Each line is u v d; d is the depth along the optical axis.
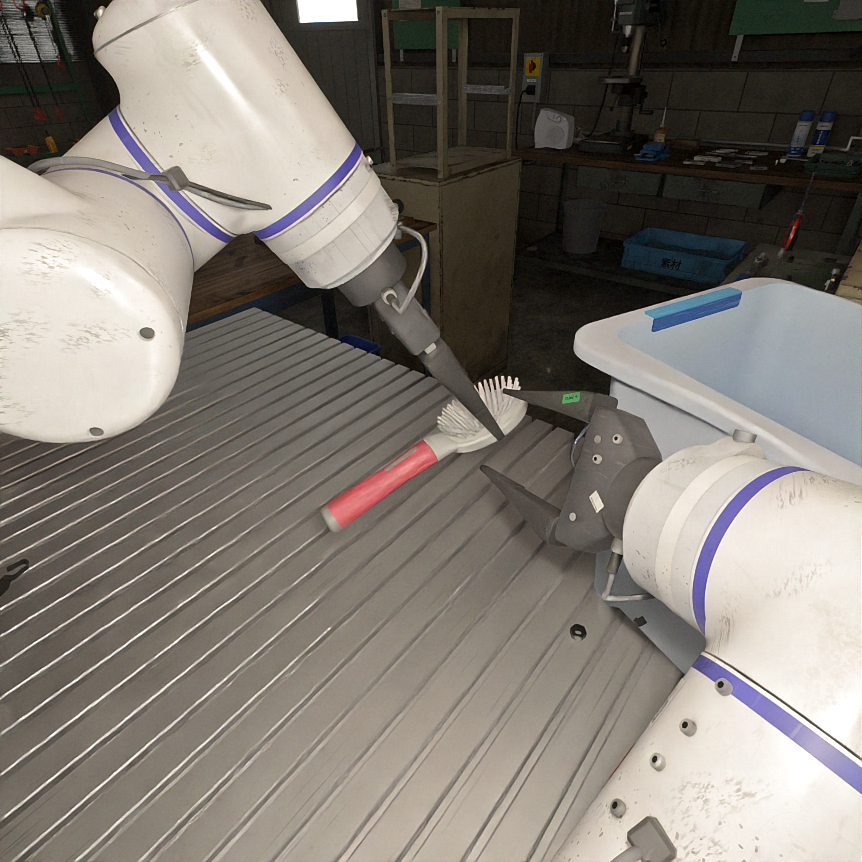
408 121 4.669
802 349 0.575
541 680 0.578
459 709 0.567
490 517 0.779
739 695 0.211
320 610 0.654
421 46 4.287
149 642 0.625
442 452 0.542
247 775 0.510
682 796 0.203
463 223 2.104
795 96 3.089
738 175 2.744
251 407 1.021
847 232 2.607
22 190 0.235
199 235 0.367
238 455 0.903
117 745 0.535
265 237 0.394
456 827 0.474
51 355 0.233
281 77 0.338
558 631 0.626
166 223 0.316
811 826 0.181
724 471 0.278
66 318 0.227
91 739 0.540
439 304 2.171
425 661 0.598
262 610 0.658
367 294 0.437
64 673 0.597
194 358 1.183
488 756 0.519
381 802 0.496
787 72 3.064
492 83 4.083
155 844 0.470
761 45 3.169
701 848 0.191
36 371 0.235
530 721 0.544
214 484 0.847
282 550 0.732
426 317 0.436
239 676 0.590
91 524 0.780
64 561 0.725
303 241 0.386
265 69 0.331
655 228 3.620
